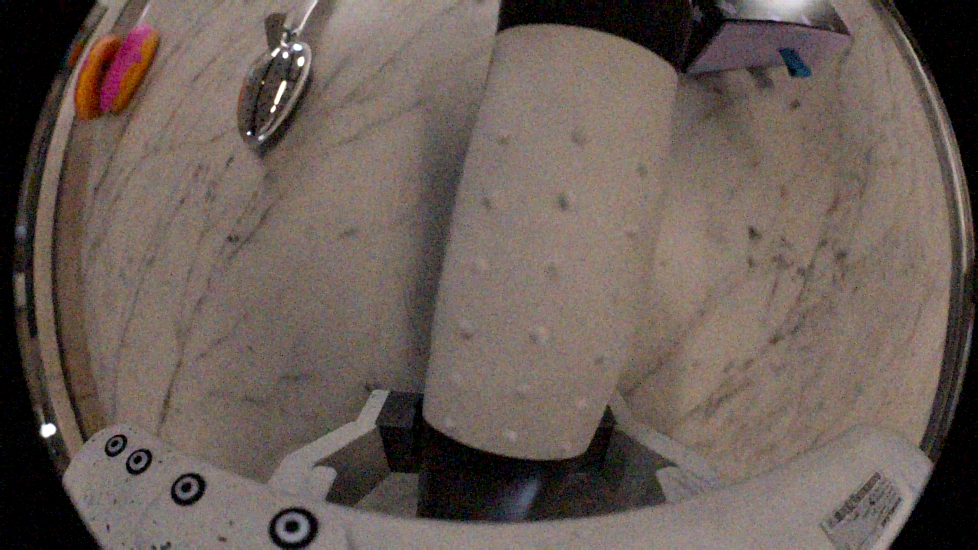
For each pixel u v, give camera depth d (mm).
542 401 51
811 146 103
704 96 109
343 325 122
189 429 135
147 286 137
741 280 108
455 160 118
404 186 119
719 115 108
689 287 111
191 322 132
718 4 69
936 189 80
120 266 142
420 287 119
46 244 106
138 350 140
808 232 104
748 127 107
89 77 81
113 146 147
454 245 53
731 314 109
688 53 97
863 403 98
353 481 63
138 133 141
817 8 62
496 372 51
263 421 127
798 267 105
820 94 101
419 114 119
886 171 95
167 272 134
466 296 51
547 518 116
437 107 118
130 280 140
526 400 51
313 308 123
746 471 107
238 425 129
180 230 132
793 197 105
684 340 111
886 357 96
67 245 157
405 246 120
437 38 118
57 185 117
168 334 135
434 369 57
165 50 140
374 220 121
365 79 121
